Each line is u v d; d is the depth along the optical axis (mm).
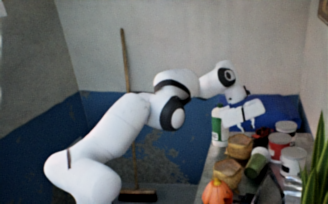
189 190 2889
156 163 2883
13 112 1934
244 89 1480
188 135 2719
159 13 2279
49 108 2246
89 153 970
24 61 2018
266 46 2323
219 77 1354
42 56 2176
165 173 2928
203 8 2239
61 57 2375
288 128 1629
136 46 2399
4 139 1873
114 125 963
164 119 1055
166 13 2275
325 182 779
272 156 1548
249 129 2063
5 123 1878
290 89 2459
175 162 2861
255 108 1482
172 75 1112
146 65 2460
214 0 2211
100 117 2705
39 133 2152
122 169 2944
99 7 2297
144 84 2534
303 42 2293
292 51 2326
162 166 2893
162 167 2898
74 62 2500
